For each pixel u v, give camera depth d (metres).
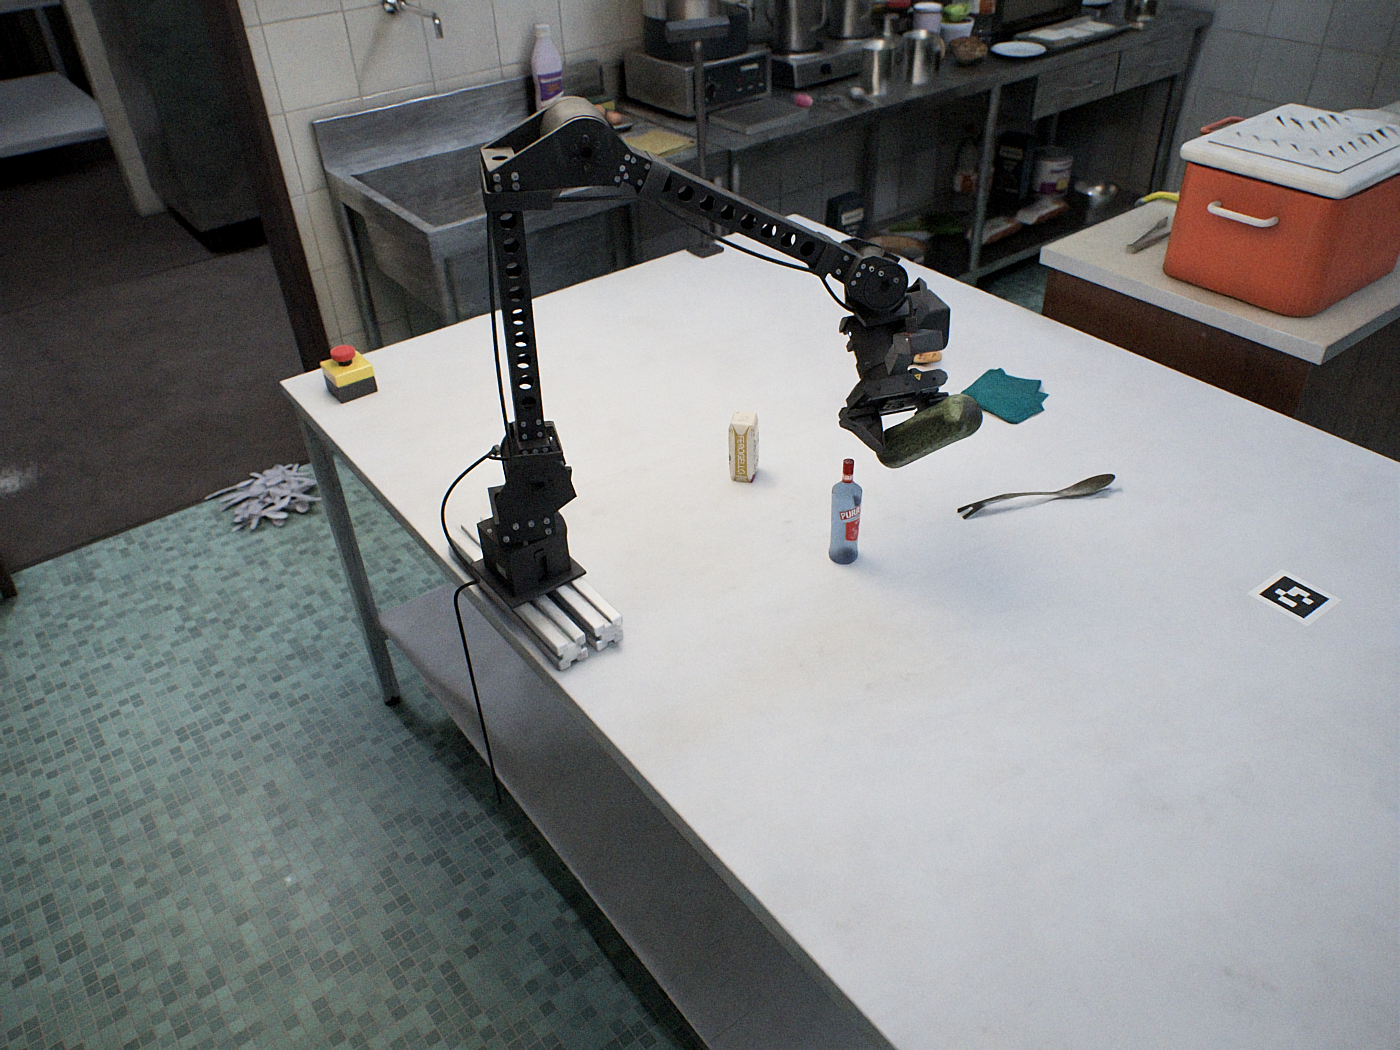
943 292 2.135
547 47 2.890
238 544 2.903
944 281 2.176
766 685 1.283
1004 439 1.697
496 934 1.933
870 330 1.324
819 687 1.277
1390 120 2.410
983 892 1.048
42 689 2.481
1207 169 1.797
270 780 2.239
